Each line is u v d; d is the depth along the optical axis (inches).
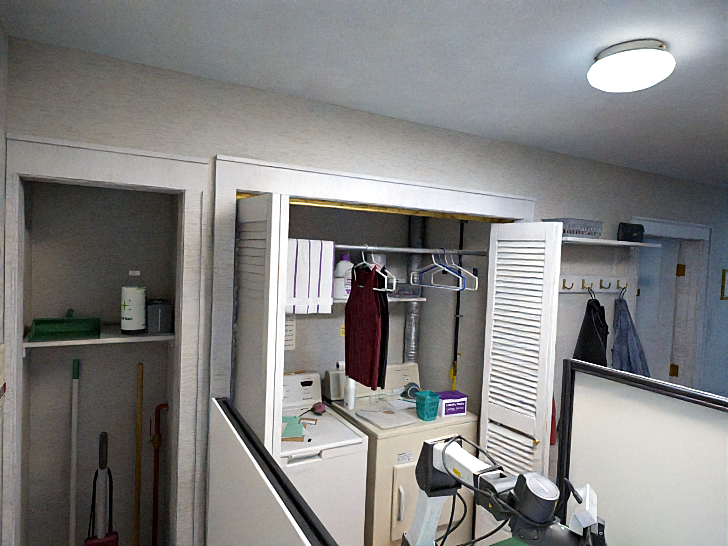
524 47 52.56
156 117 63.07
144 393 85.58
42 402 77.91
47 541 79.35
